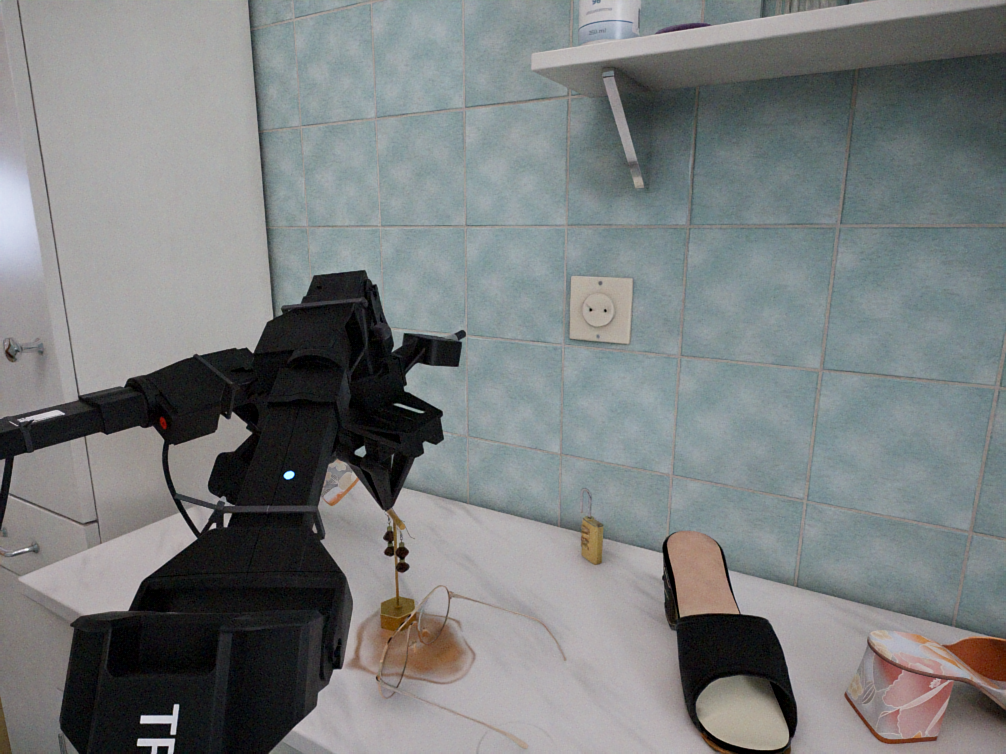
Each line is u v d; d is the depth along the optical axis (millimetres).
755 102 657
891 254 623
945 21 464
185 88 899
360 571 754
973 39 508
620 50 562
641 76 628
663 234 730
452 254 881
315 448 388
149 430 911
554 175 783
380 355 551
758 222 677
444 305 904
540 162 789
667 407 768
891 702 500
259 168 1020
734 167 679
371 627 647
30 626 1004
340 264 989
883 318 637
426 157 872
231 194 981
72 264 798
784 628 647
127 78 830
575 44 739
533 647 617
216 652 259
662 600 695
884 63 580
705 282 717
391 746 498
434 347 594
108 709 233
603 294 772
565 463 854
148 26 845
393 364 568
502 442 901
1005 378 597
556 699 548
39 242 765
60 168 774
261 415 645
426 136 865
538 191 798
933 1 449
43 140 755
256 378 615
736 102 666
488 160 825
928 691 495
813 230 653
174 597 320
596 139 748
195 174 927
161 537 837
